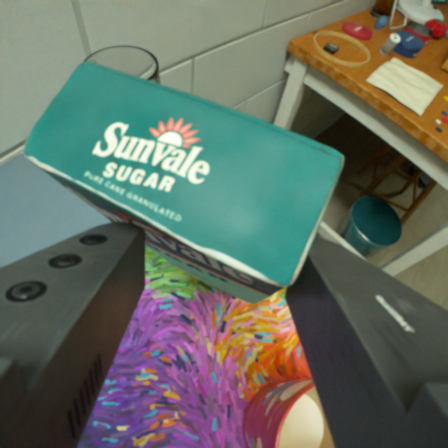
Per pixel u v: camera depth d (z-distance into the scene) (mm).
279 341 321
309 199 72
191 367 299
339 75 680
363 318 59
